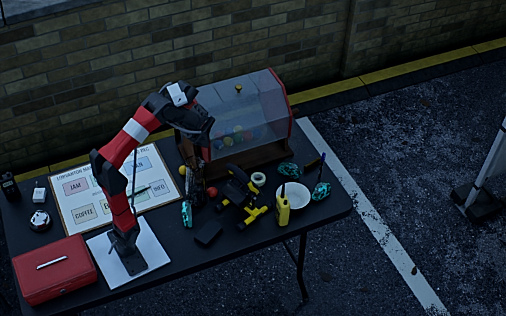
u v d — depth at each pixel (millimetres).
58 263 1760
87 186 2076
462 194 2965
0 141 2901
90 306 1782
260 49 3238
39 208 2008
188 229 1966
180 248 1912
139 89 3073
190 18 2882
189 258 1886
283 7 3085
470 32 3946
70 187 2071
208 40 3035
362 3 3228
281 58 3359
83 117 3041
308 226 1995
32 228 1932
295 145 2248
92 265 1764
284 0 3052
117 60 2874
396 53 3767
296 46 3339
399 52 3773
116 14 2677
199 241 1912
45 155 3110
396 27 3581
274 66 3382
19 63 2627
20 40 2542
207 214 2011
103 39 2746
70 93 2890
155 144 2229
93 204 2020
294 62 3428
